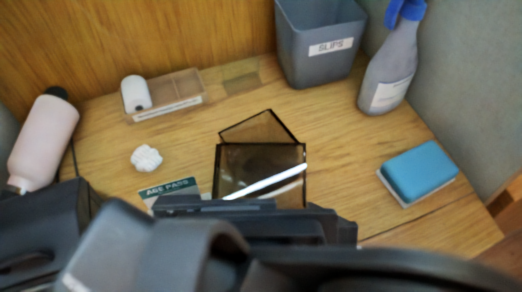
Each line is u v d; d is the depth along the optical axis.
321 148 0.480
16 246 0.293
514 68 0.321
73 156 0.477
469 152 0.428
